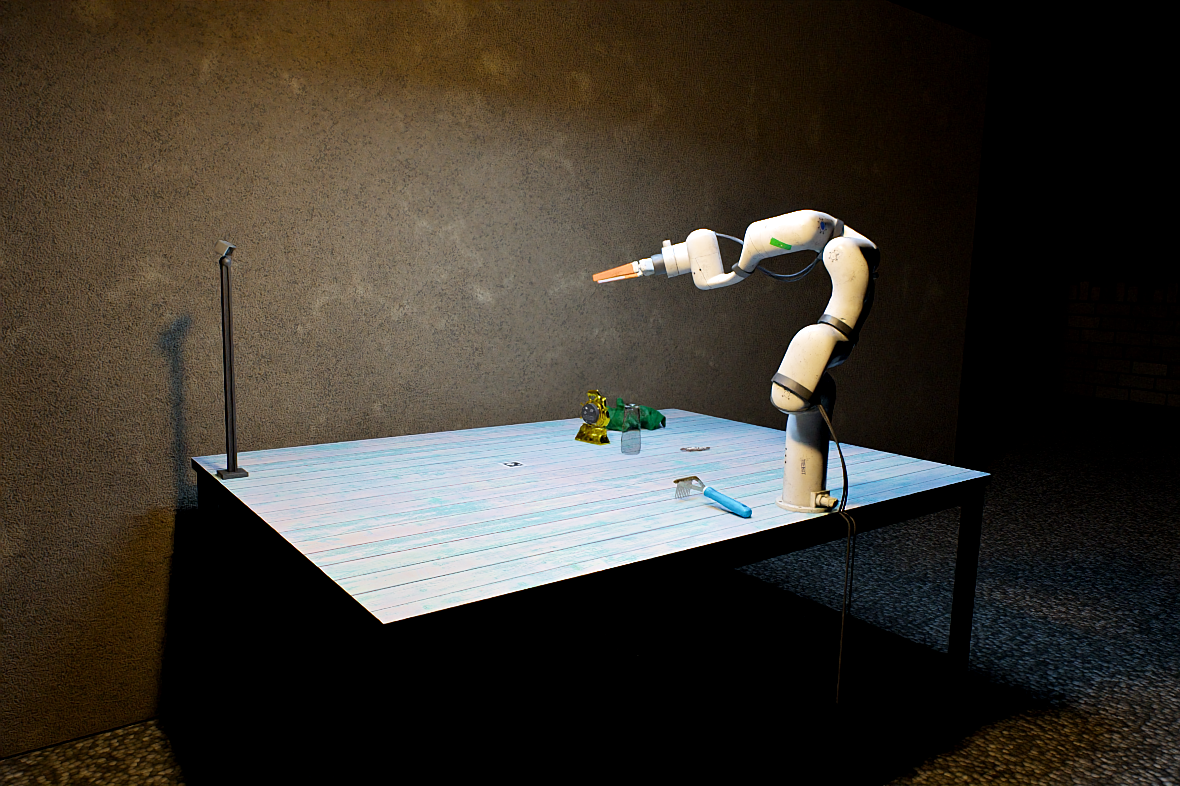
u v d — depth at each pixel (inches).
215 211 87.67
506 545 59.90
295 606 98.39
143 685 89.29
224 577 93.00
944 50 164.24
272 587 96.43
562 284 115.79
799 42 138.69
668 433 105.65
